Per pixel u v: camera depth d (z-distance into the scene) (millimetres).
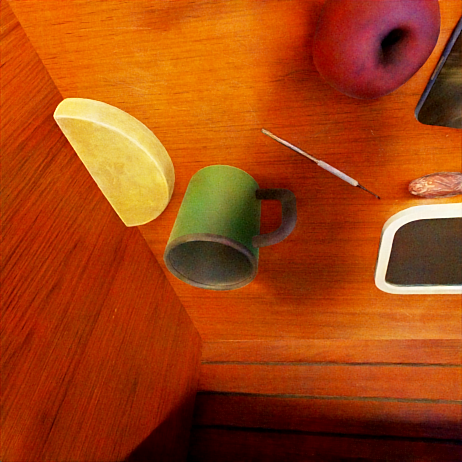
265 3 219
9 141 234
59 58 260
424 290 443
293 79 255
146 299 434
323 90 259
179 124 295
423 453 495
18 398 238
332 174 321
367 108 267
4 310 228
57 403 276
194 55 248
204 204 286
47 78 270
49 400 267
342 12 173
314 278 461
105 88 275
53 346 272
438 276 430
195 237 262
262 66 250
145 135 289
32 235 253
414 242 378
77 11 233
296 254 423
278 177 330
